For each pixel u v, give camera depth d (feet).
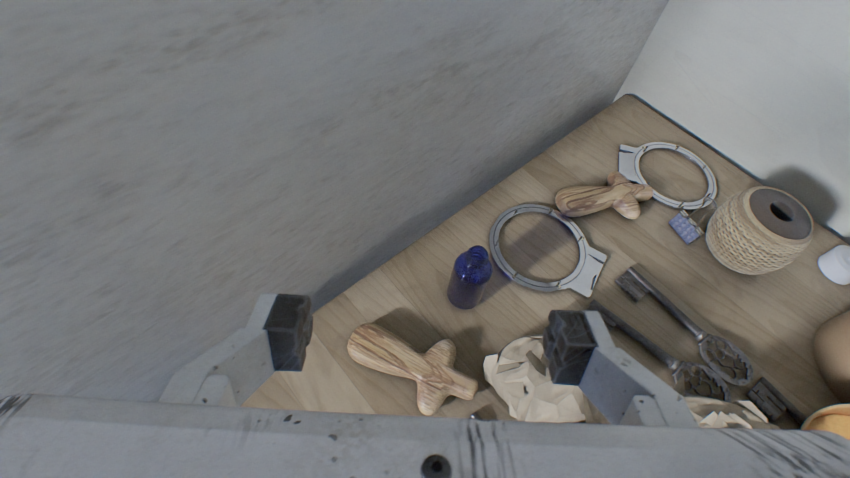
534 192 1.613
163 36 0.549
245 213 0.881
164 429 0.281
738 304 1.426
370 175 1.100
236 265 0.978
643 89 1.960
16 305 0.663
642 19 1.633
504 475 0.273
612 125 1.845
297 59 0.713
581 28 1.338
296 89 0.754
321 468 0.268
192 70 0.605
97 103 0.549
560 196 1.545
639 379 0.377
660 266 1.482
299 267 1.171
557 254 1.475
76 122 0.547
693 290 1.441
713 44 1.648
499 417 1.179
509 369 1.116
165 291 0.876
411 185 1.287
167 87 0.597
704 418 1.075
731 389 1.269
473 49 1.029
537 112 1.558
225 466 0.265
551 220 1.550
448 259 1.431
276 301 0.432
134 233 0.727
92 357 0.859
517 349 1.147
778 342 1.362
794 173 1.667
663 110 1.940
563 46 1.338
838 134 1.494
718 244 1.453
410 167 1.210
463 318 1.325
